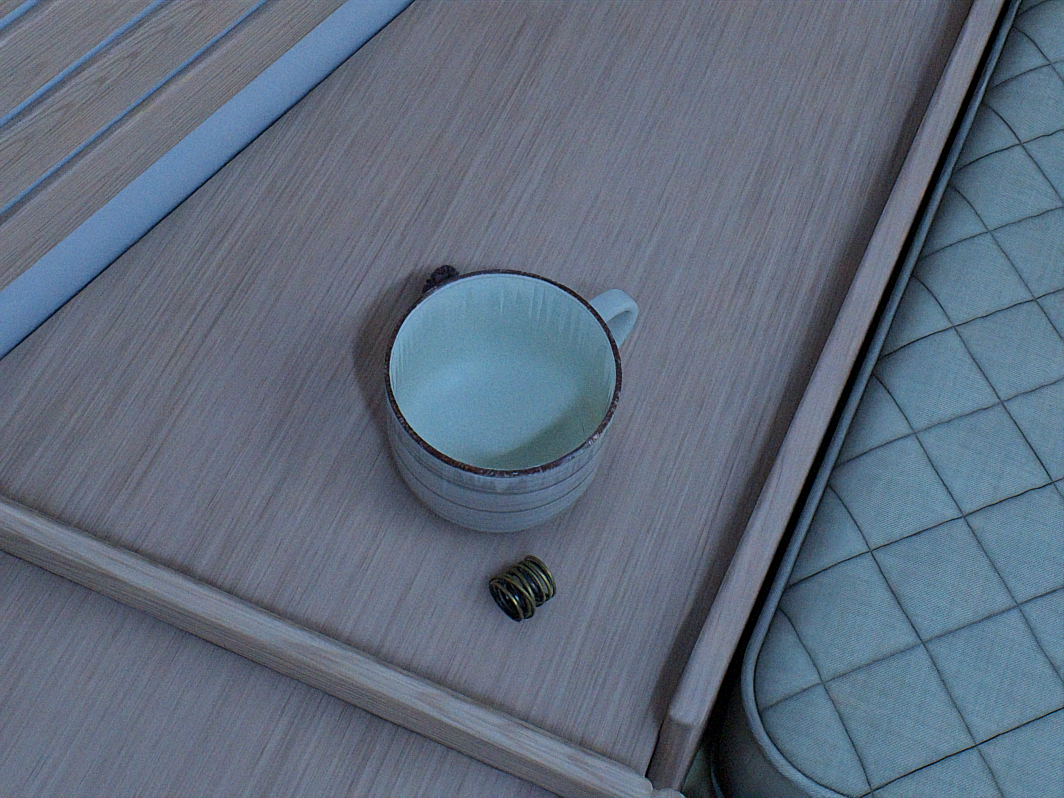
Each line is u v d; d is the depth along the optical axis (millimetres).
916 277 941
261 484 835
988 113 1023
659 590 810
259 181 960
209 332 891
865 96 1031
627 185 974
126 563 726
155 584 720
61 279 891
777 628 800
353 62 1025
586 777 678
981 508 838
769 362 900
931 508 836
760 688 781
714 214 964
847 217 968
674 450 861
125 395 863
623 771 680
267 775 699
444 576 808
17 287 861
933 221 973
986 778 752
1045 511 837
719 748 849
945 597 804
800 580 816
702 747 874
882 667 782
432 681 774
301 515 825
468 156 981
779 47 1055
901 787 750
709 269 938
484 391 870
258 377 875
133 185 905
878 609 799
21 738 703
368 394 872
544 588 807
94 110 827
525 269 931
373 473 842
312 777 699
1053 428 869
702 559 822
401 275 923
